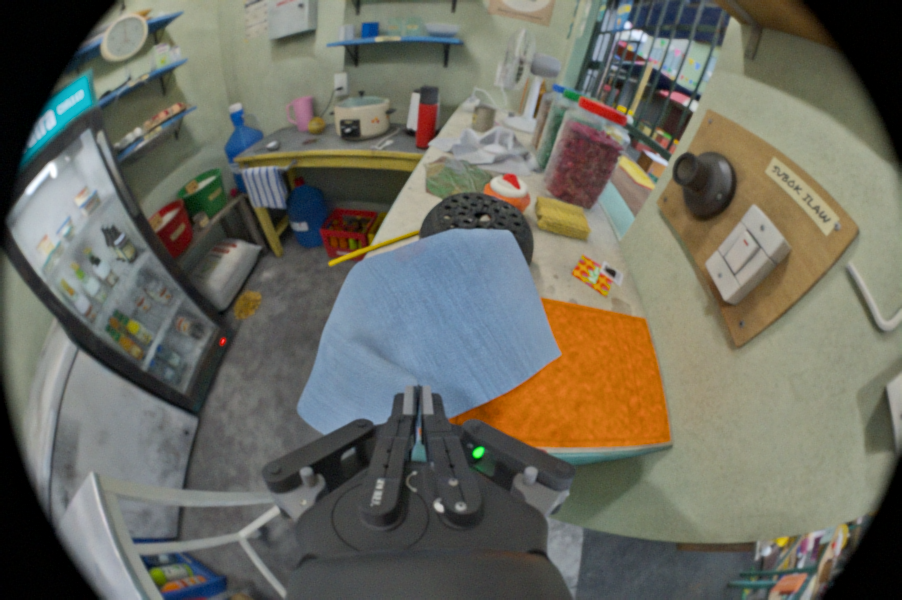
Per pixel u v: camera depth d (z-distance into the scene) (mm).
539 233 402
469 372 227
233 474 729
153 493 133
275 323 1208
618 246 425
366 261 289
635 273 379
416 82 953
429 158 522
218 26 395
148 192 594
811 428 57
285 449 870
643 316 330
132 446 347
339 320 230
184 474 622
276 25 520
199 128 765
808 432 59
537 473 88
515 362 245
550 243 390
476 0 578
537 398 240
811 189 61
